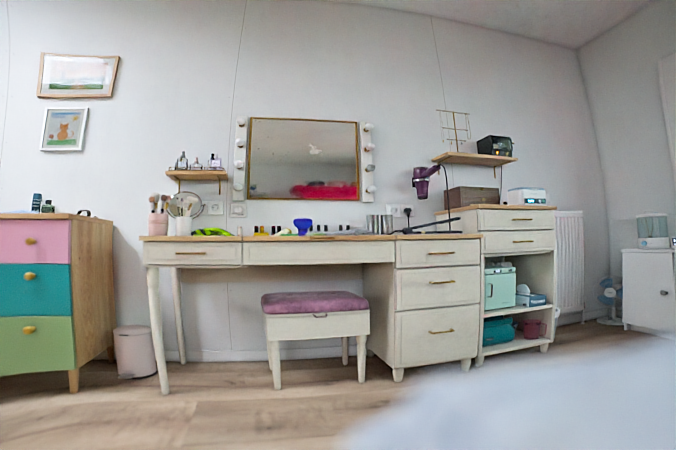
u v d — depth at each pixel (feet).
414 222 6.391
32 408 3.389
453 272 4.736
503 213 5.193
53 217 3.712
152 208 4.006
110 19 5.518
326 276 5.854
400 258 4.599
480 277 5.030
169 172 5.102
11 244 3.596
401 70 6.675
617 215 7.268
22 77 5.108
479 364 4.951
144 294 5.282
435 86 6.802
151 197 4.002
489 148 6.330
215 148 5.765
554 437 0.307
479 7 6.603
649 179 6.446
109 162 5.344
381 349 5.003
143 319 5.229
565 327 6.708
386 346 4.807
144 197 5.436
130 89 5.512
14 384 3.960
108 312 4.806
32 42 5.197
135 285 5.264
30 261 3.629
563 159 7.376
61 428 3.014
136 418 3.205
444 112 6.774
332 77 6.340
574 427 0.306
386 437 0.530
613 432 0.292
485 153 6.477
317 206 6.043
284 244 4.302
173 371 4.744
